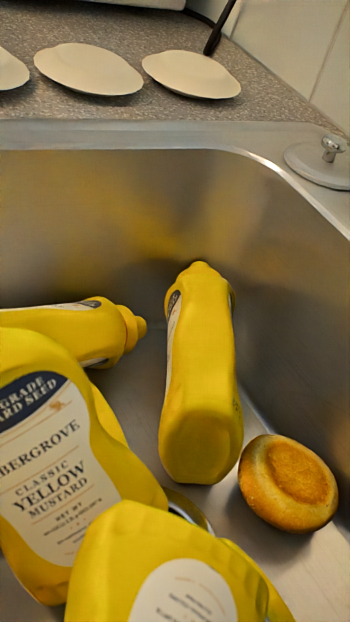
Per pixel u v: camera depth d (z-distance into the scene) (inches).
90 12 29.13
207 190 22.91
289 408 22.21
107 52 23.72
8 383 13.90
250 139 22.96
